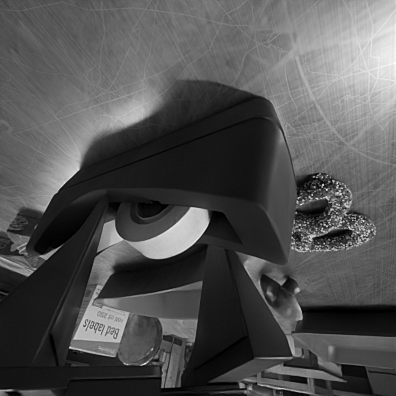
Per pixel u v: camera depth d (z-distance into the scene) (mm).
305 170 139
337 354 495
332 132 117
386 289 252
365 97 102
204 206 94
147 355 468
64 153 159
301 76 99
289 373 1329
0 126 148
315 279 259
